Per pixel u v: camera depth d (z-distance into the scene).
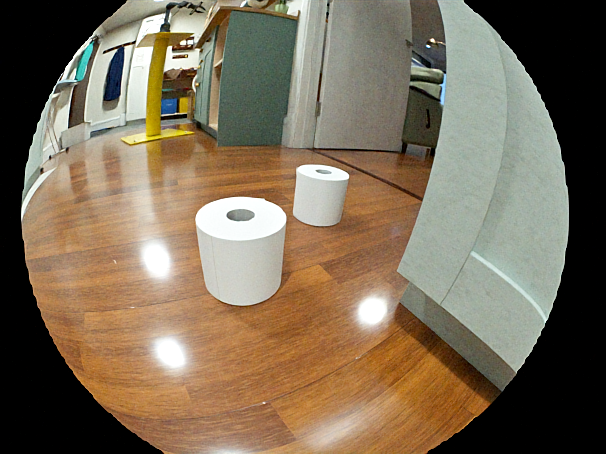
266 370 0.215
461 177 0.168
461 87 0.142
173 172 0.775
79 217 0.419
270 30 1.013
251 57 1.058
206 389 0.178
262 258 0.273
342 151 1.424
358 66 1.231
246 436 0.133
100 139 1.703
